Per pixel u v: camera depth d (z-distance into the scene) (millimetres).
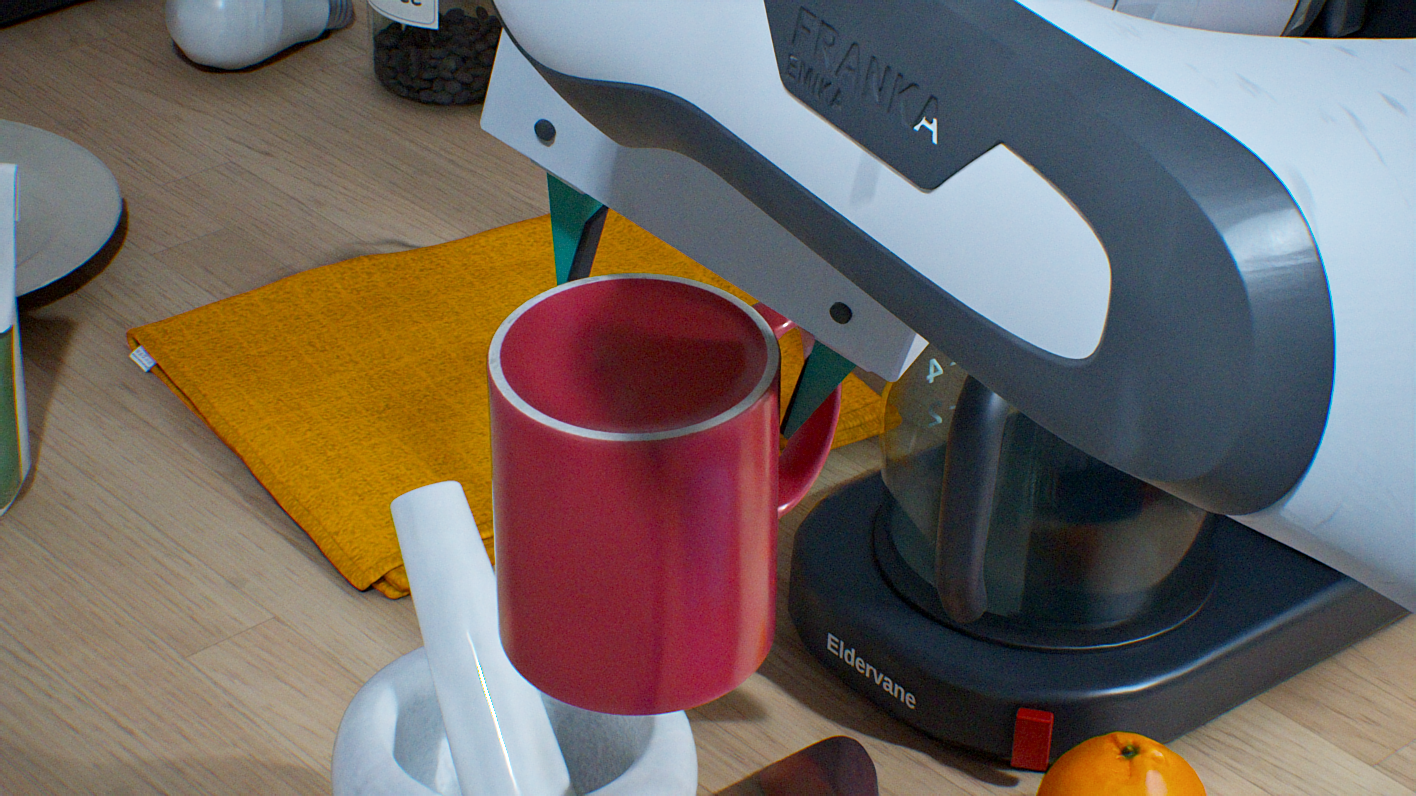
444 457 1294
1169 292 478
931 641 1159
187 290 1435
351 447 1298
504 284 1421
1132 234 482
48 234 1449
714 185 820
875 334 820
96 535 1263
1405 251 462
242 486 1298
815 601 1188
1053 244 498
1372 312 465
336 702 1176
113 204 1462
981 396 1072
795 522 1293
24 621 1211
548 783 1025
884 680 1167
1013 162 504
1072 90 493
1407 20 1100
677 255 1450
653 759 1015
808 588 1192
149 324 1382
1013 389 518
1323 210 468
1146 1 630
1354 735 1184
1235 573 1206
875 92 531
